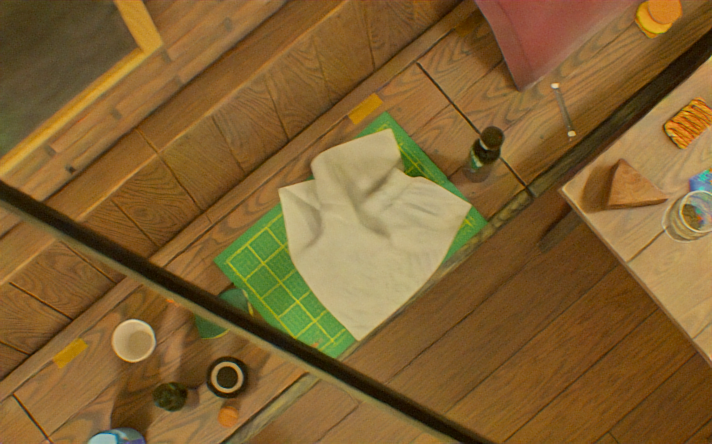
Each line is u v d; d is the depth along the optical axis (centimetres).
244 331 60.3
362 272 262.6
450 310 307.0
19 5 147.6
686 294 232.0
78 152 211.4
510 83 268.2
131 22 174.2
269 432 303.4
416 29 266.8
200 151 237.8
